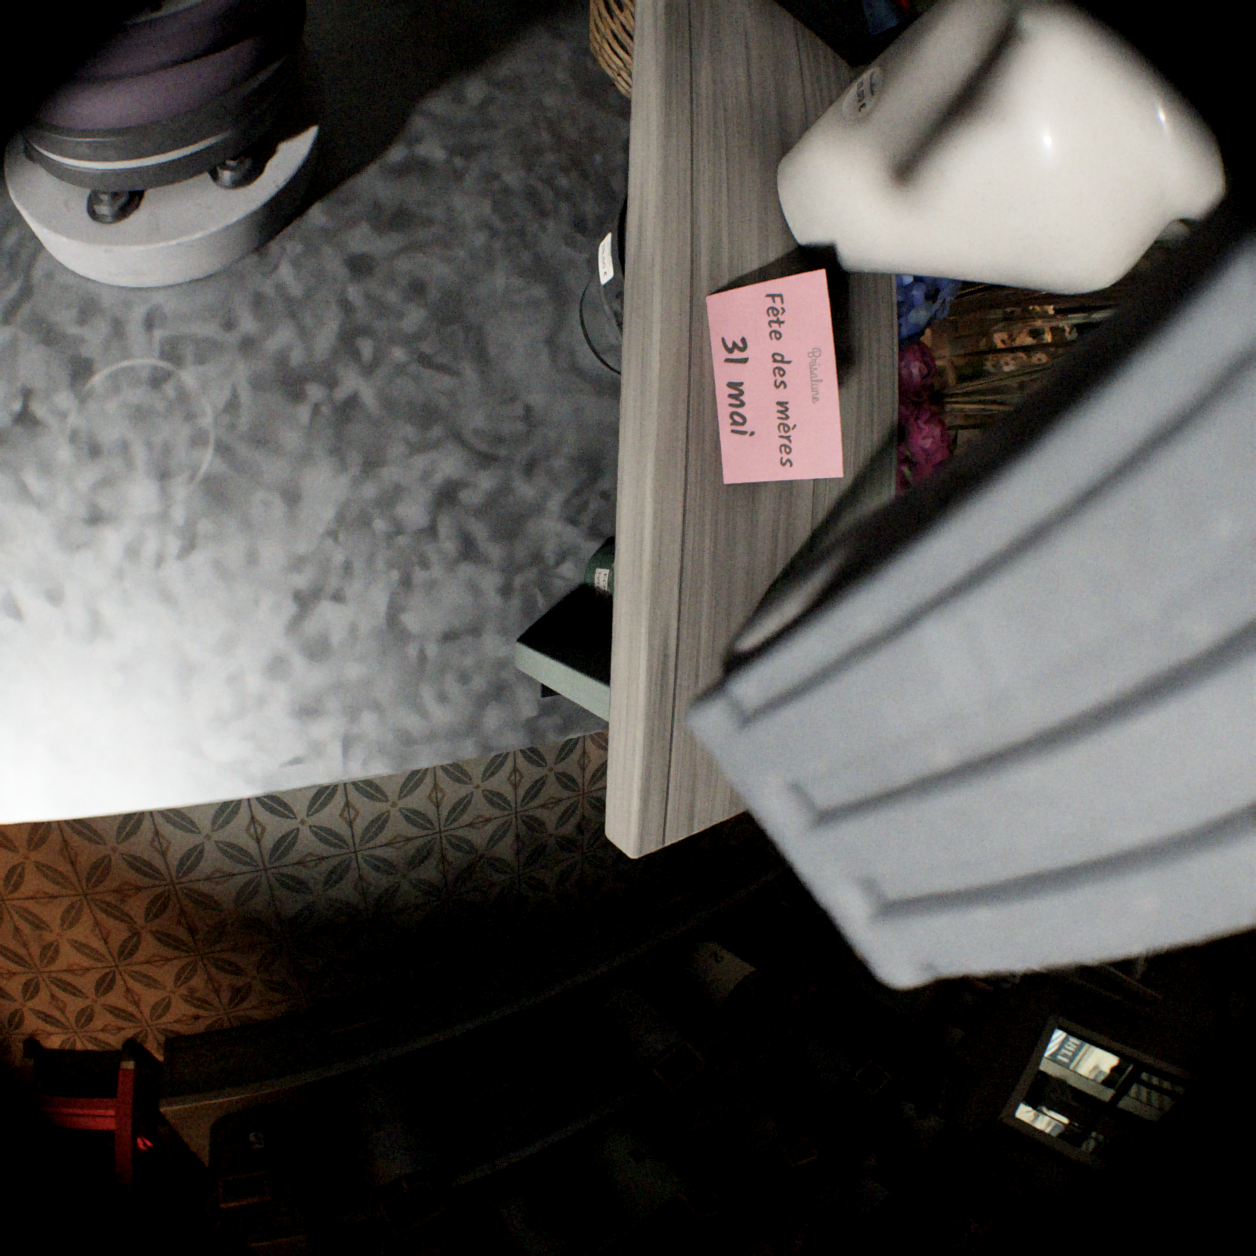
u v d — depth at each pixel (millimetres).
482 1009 1039
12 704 168
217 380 214
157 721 218
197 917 792
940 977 1425
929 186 140
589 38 284
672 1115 823
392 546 284
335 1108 782
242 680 244
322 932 957
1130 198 95
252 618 244
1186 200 87
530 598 342
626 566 202
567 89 286
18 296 139
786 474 192
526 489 328
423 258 262
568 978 1164
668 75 160
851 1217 766
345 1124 797
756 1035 1114
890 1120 972
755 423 194
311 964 945
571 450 342
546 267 308
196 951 789
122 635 204
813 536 252
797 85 206
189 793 231
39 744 178
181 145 117
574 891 1366
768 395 187
